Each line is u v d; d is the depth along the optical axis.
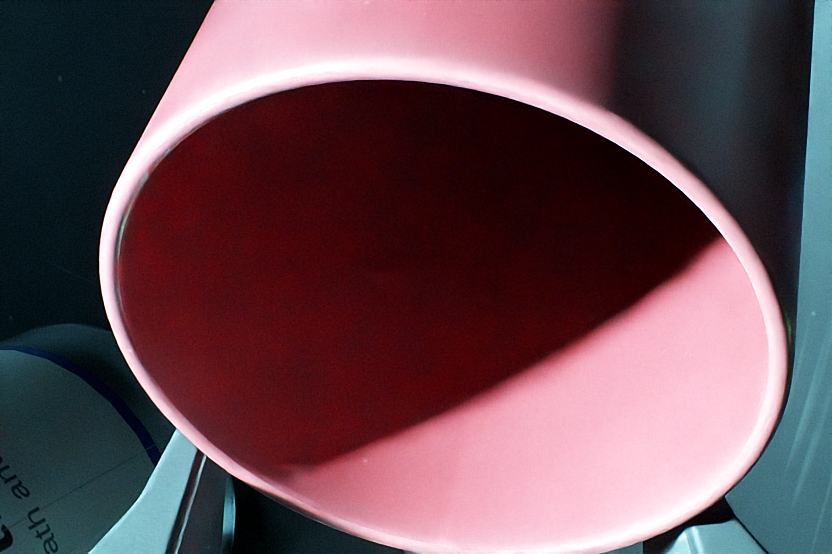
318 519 0.213
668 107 0.165
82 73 0.475
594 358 0.231
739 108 0.175
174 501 0.202
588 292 0.243
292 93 0.246
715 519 0.201
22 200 0.498
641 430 0.214
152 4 0.458
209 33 0.186
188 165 0.210
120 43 0.466
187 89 0.175
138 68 0.466
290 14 0.172
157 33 0.459
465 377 0.234
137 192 0.179
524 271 0.250
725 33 0.181
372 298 0.240
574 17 0.167
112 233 0.184
